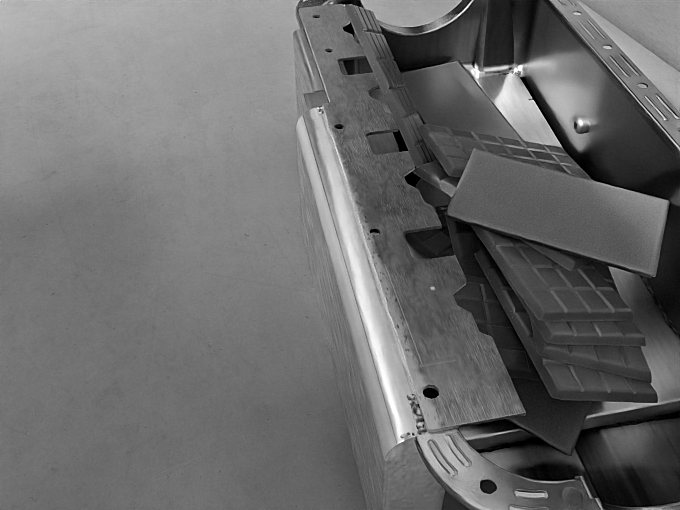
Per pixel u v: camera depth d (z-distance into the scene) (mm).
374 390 410
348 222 495
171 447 589
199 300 700
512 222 560
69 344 663
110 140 881
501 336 530
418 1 1132
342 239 488
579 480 361
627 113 613
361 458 487
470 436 532
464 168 604
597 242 547
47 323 680
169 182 825
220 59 1013
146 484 566
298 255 742
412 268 460
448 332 424
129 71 992
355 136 559
